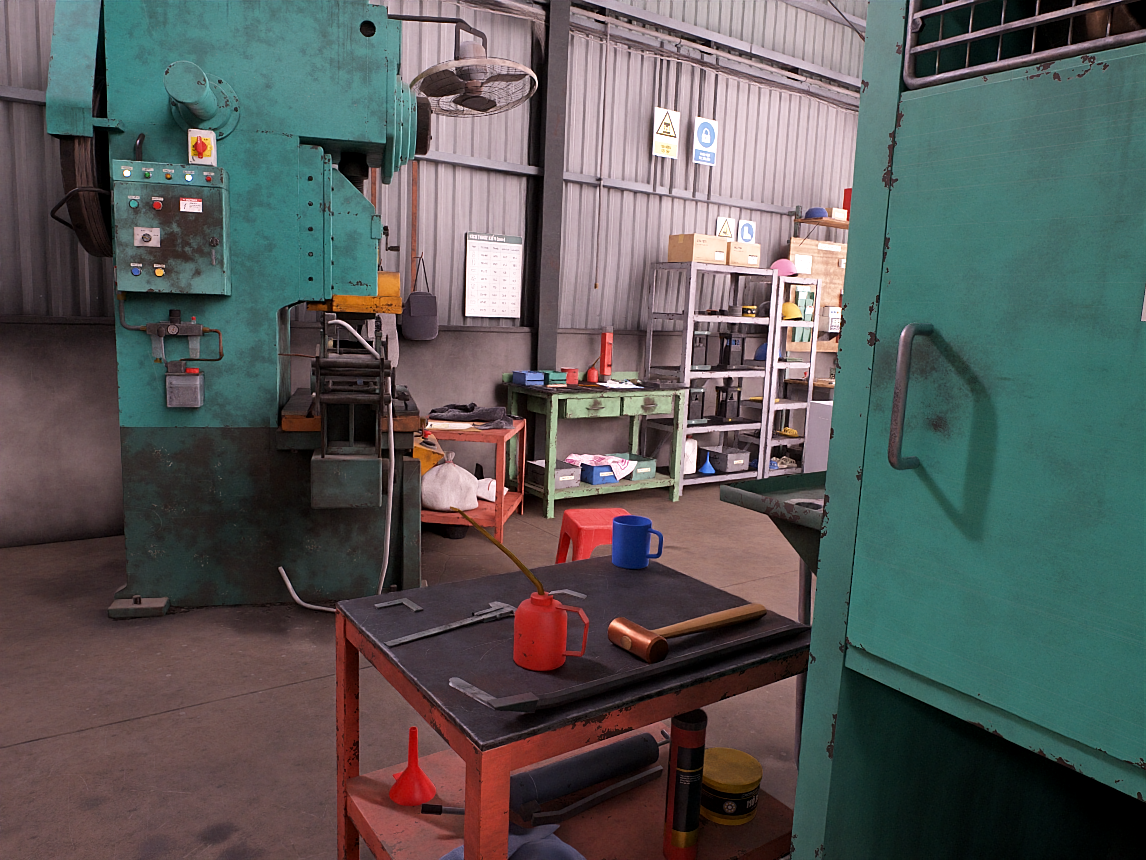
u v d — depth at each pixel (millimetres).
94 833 1929
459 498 4521
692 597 1447
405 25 4848
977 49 852
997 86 704
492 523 4422
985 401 728
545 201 5339
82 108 2914
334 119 3209
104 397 4152
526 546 4423
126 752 2278
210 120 3050
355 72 3201
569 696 1032
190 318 3192
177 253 3009
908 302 786
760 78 6364
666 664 1128
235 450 3314
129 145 3042
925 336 773
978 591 743
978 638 745
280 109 3154
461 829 1288
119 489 4256
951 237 746
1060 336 672
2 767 2175
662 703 1099
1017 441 706
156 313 3158
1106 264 641
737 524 5076
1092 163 645
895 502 810
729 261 5905
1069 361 668
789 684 2889
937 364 765
